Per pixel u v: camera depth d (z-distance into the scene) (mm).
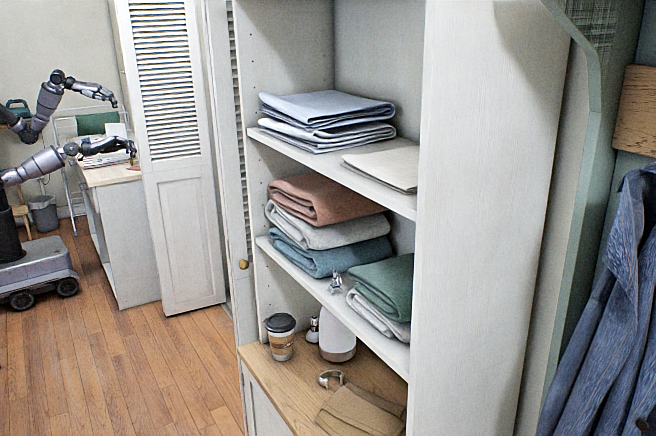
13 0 4103
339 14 1380
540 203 931
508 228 910
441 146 773
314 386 1457
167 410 2513
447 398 982
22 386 2688
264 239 1488
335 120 1149
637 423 685
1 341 3054
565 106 894
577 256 835
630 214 654
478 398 1033
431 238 825
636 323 666
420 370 916
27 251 3511
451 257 862
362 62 1335
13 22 4149
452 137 778
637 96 734
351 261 1286
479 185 840
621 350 698
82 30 4402
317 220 1205
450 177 802
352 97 1313
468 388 1005
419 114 1185
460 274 886
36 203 4393
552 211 962
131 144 3220
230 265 1786
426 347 904
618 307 700
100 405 2552
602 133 764
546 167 908
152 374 2759
